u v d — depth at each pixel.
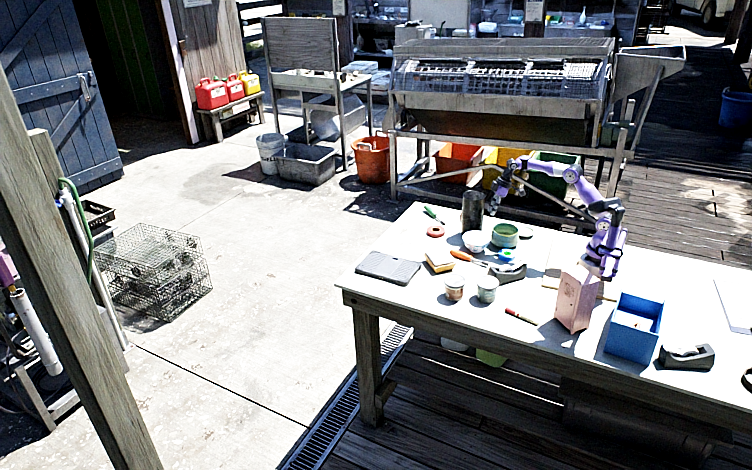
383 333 2.973
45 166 2.298
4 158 0.858
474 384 2.255
